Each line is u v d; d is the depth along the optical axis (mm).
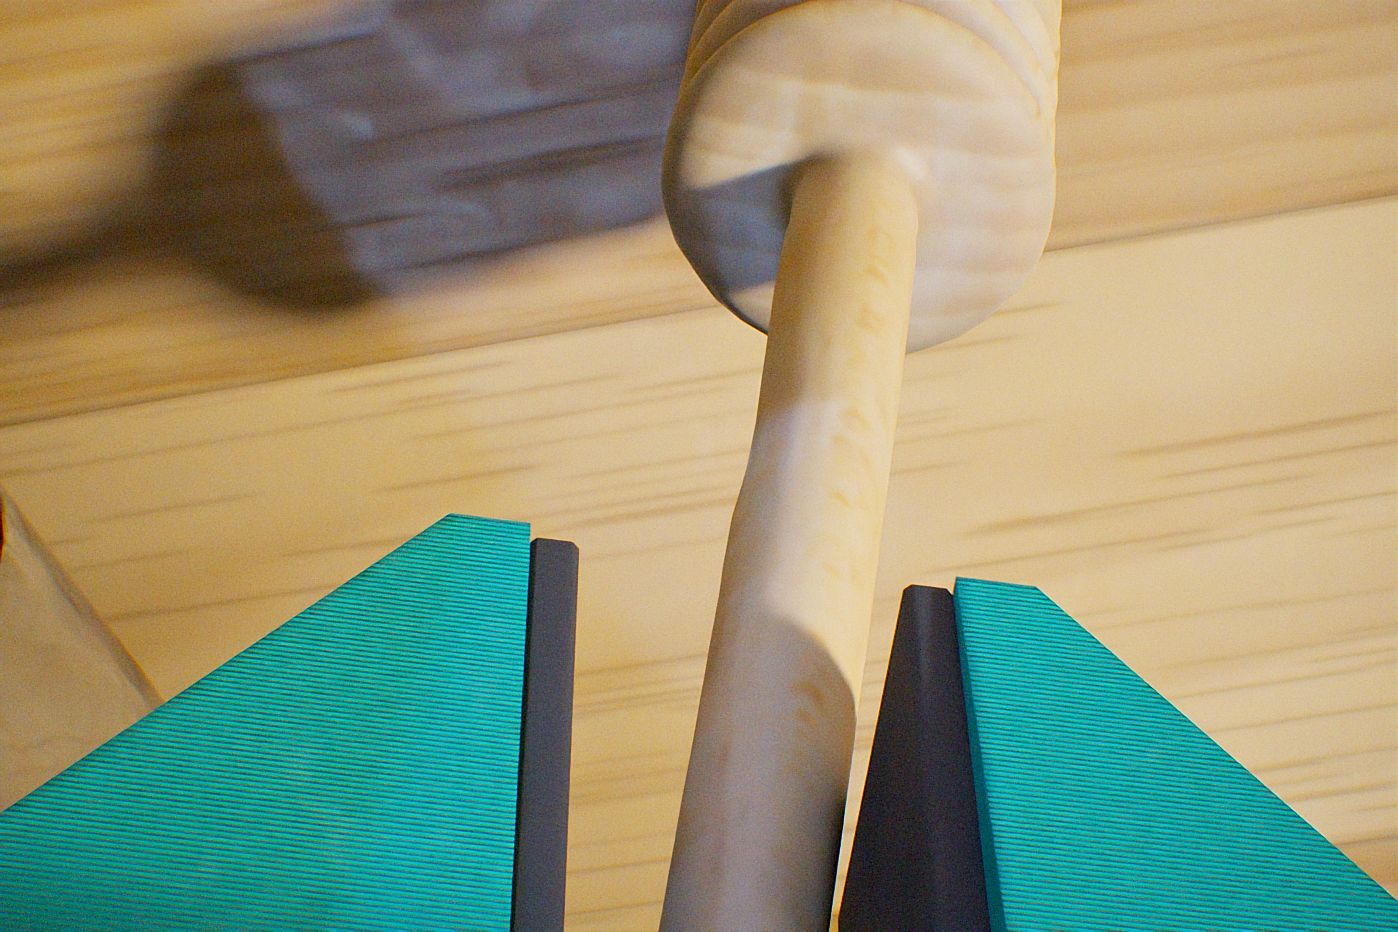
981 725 154
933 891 146
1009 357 247
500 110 242
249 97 243
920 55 209
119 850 137
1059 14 233
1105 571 254
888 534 254
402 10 239
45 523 259
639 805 266
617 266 246
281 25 240
